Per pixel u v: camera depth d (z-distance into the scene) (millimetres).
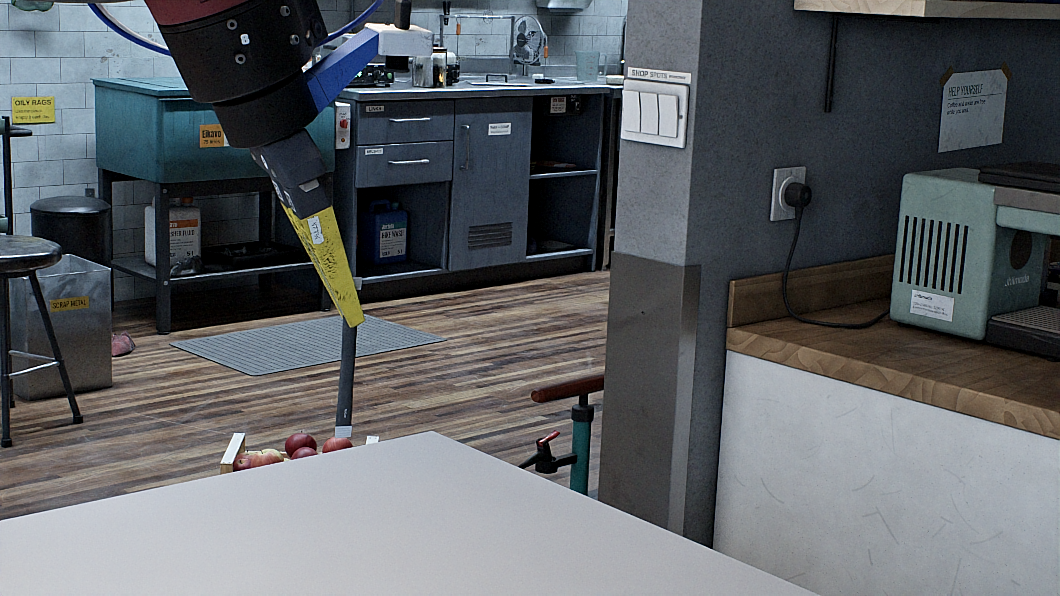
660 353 2141
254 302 6216
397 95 6137
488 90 6468
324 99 938
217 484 1888
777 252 2233
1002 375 1967
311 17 941
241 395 4873
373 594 1577
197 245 5840
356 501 1849
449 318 6081
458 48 7104
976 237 2104
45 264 4283
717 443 2219
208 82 891
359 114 6036
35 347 4694
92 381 4851
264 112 907
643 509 2202
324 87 936
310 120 926
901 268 2200
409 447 2066
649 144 2113
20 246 4284
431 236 6562
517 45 7177
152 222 5751
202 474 4109
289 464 1975
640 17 2099
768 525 2167
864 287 2386
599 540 1755
